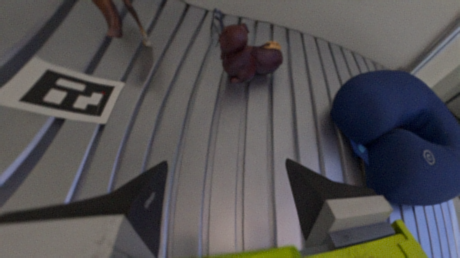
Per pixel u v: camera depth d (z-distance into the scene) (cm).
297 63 33.4
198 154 21.1
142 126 19.1
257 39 31.9
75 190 14.6
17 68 16.4
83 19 20.0
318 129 29.8
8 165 13.5
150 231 7.2
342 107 27.1
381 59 46.9
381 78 26.2
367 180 28.1
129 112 18.8
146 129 19.3
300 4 31.6
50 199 13.5
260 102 26.9
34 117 15.0
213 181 20.9
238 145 23.6
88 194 14.8
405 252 8.1
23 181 13.9
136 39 22.0
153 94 20.8
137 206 6.1
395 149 24.1
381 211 8.5
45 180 13.8
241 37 19.2
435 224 34.4
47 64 16.9
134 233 5.7
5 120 14.3
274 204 23.1
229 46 19.8
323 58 37.5
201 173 20.6
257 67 26.1
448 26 35.1
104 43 20.3
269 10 32.3
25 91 15.5
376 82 25.2
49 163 14.3
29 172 14.2
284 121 27.4
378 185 25.8
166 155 19.6
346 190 9.5
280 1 30.6
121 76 19.6
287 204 23.6
